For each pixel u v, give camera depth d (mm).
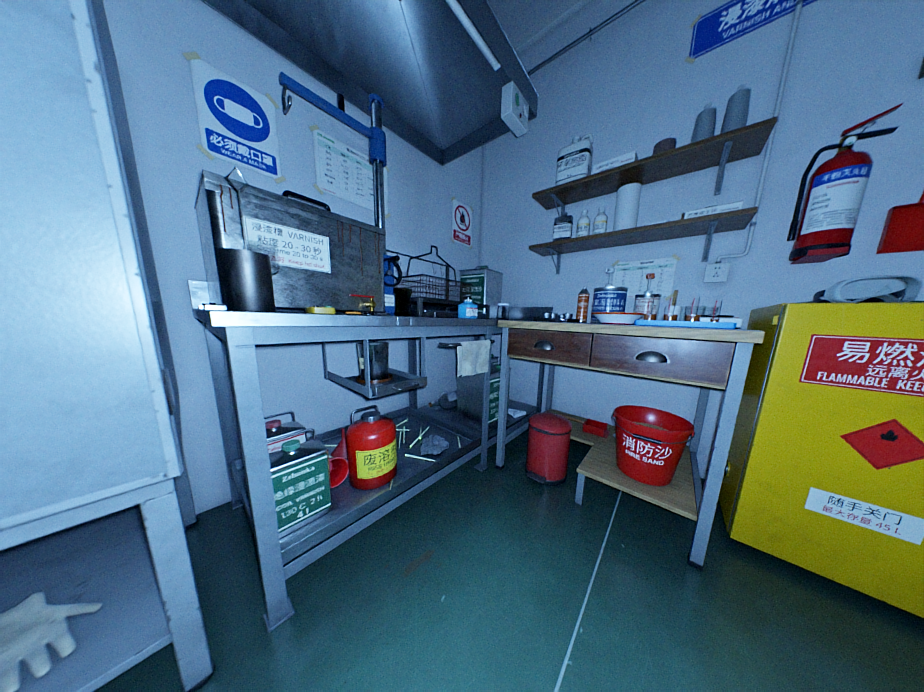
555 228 1479
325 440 1248
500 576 771
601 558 842
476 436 1273
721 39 1089
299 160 1058
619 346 886
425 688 533
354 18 1053
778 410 792
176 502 461
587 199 1501
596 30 1339
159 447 383
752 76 1047
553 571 792
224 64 863
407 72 1269
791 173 1012
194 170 843
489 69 1181
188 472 926
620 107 1346
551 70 1546
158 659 562
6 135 270
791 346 760
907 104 844
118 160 330
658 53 1225
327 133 1123
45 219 293
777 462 807
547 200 1525
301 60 1006
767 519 836
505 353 1204
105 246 325
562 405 1753
